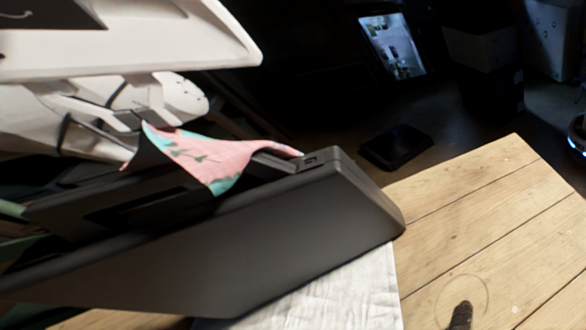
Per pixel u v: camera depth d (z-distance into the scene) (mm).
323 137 1947
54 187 1190
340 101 2409
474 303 319
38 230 1236
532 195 456
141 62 170
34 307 644
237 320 308
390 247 380
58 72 148
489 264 358
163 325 306
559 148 1789
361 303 320
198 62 190
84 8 120
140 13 165
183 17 179
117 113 173
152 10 168
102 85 334
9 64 136
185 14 179
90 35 152
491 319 305
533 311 314
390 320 305
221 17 189
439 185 479
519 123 2053
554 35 2291
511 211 429
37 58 142
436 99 2407
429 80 2627
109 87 337
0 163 1230
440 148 1813
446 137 1918
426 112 2218
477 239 389
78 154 357
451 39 1696
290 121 2046
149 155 201
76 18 120
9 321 621
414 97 2447
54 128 329
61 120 327
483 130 1983
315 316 310
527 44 2775
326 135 1967
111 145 373
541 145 1820
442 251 375
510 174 499
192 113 405
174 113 388
